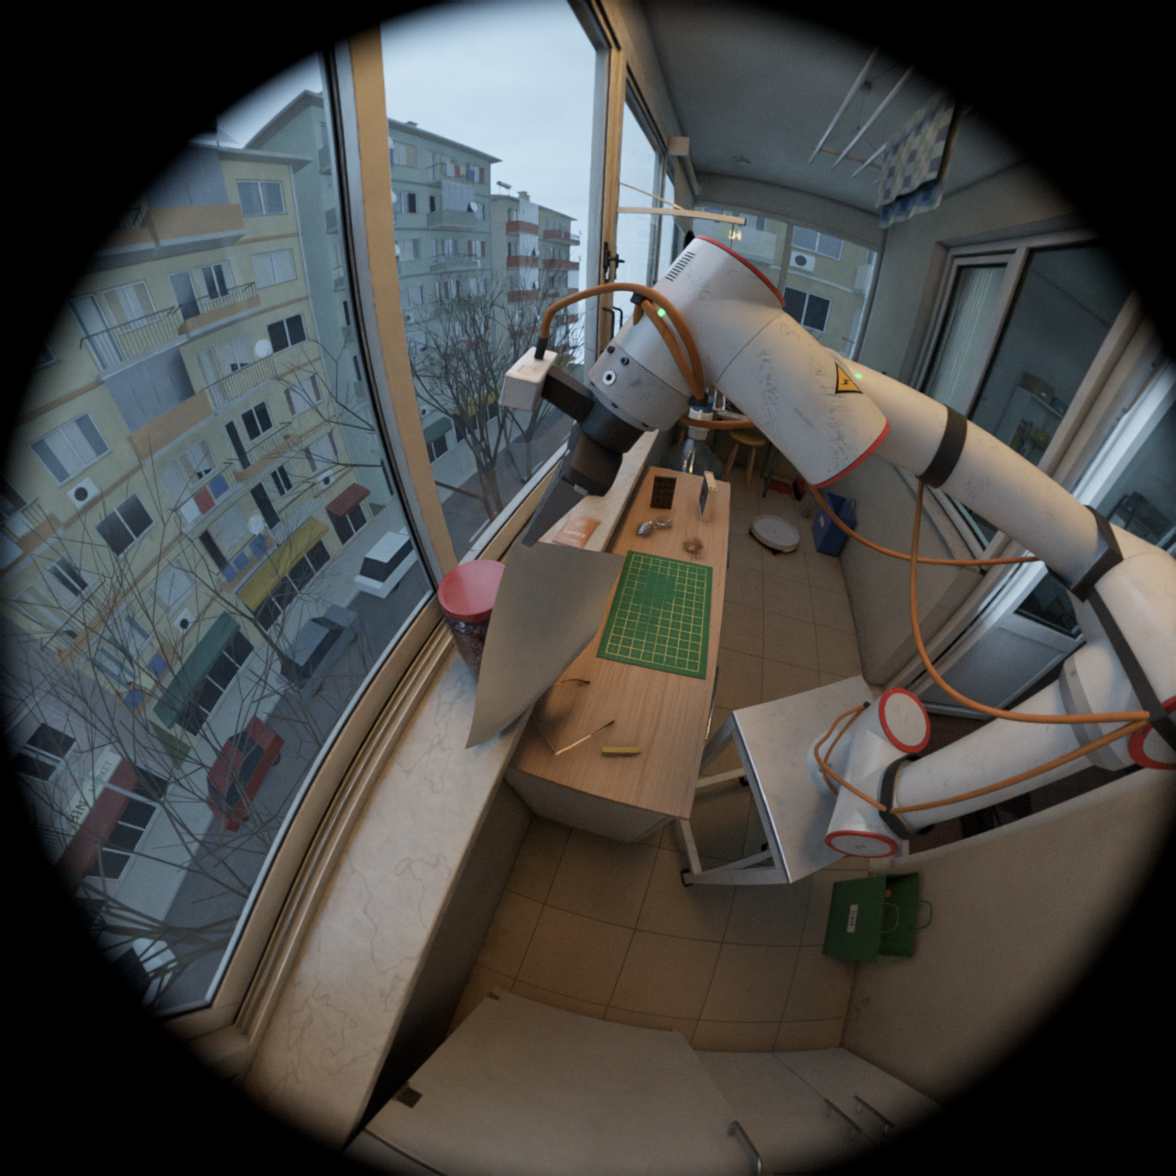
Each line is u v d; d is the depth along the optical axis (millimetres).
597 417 259
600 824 939
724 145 953
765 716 662
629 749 634
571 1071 342
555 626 496
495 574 464
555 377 241
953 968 366
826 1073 338
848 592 2077
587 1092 277
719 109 623
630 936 921
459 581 454
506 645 440
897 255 1219
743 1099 292
